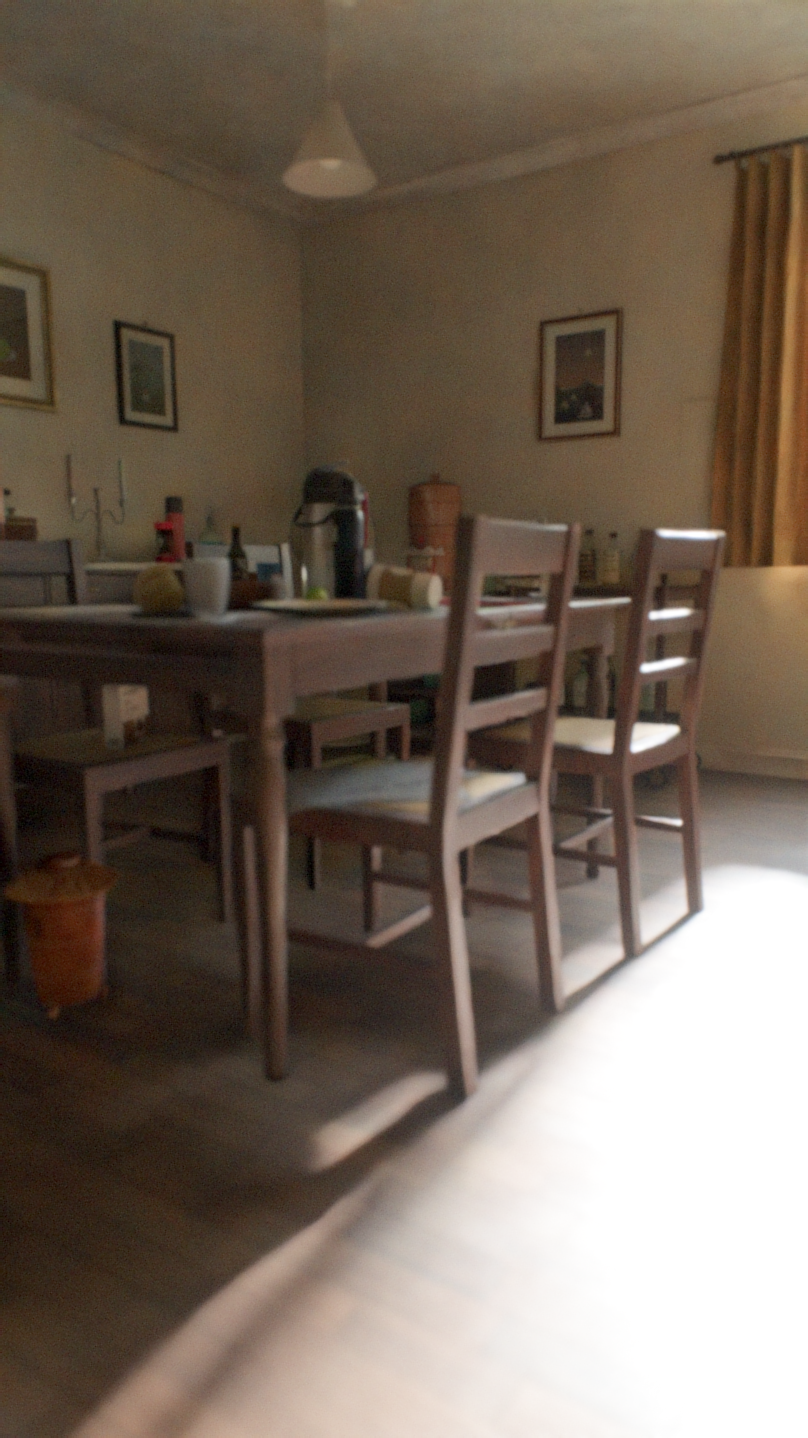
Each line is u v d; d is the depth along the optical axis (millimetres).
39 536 3918
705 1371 1055
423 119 3940
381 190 4646
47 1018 1899
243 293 4731
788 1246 1248
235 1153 1455
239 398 4765
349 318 4916
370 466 4962
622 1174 1398
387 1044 1785
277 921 1618
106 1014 1914
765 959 2158
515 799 1766
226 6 3139
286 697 1573
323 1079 1664
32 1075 1685
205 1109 1575
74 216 3933
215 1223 1300
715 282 3930
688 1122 1528
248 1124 1531
